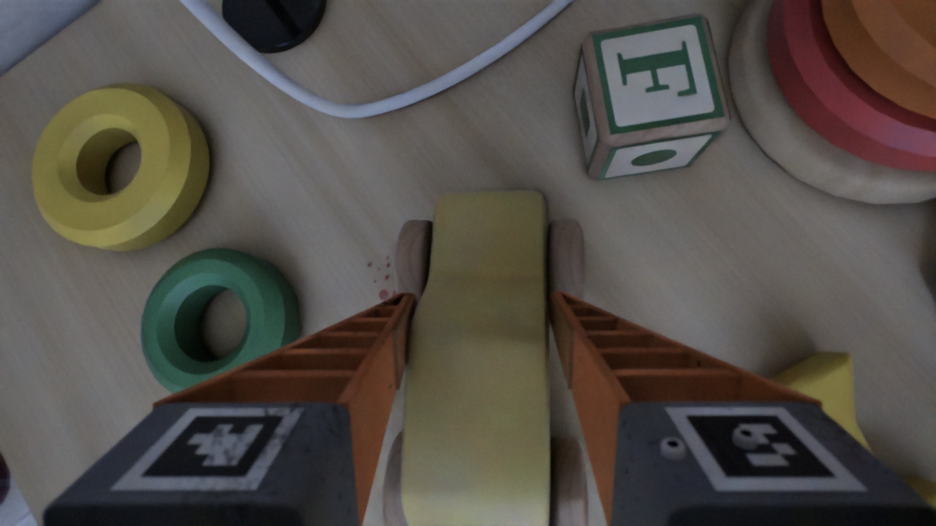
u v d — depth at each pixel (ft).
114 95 0.666
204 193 0.708
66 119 0.668
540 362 0.426
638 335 0.379
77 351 0.688
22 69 0.777
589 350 0.344
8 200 0.740
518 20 0.701
